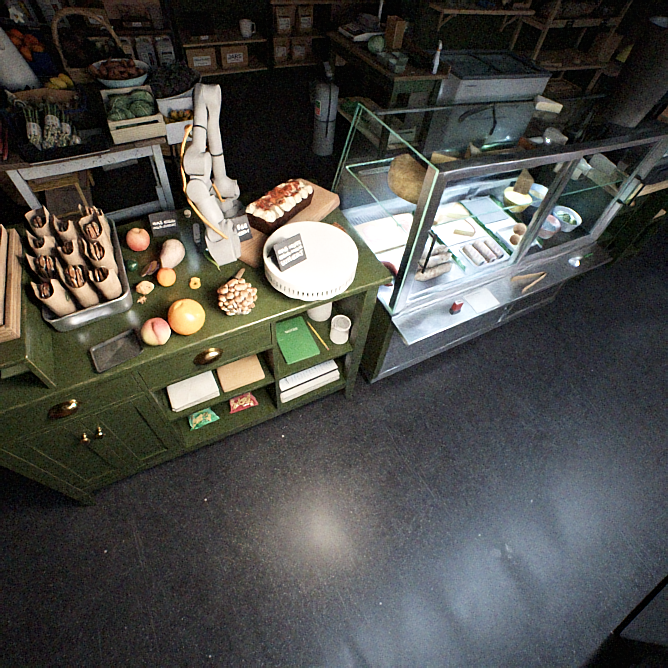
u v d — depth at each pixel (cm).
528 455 200.0
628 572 169.3
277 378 155.4
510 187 217.5
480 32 331.0
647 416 222.6
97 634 135.6
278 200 133.8
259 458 184.4
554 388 227.2
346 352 168.1
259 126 373.0
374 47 292.1
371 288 134.7
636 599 163.1
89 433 121.2
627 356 249.7
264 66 450.9
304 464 185.4
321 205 148.9
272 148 348.9
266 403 180.0
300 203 140.1
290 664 137.3
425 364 226.9
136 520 160.3
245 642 139.8
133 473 157.4
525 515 181.0
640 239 301.7
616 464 201.6
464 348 236.9
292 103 413.1
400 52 293.6
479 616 153.5
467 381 223.2
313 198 151.1
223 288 111.6
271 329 128.4
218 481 175.5
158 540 157.0
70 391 99.1
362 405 207.3
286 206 133.6
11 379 97.3
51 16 338.0
